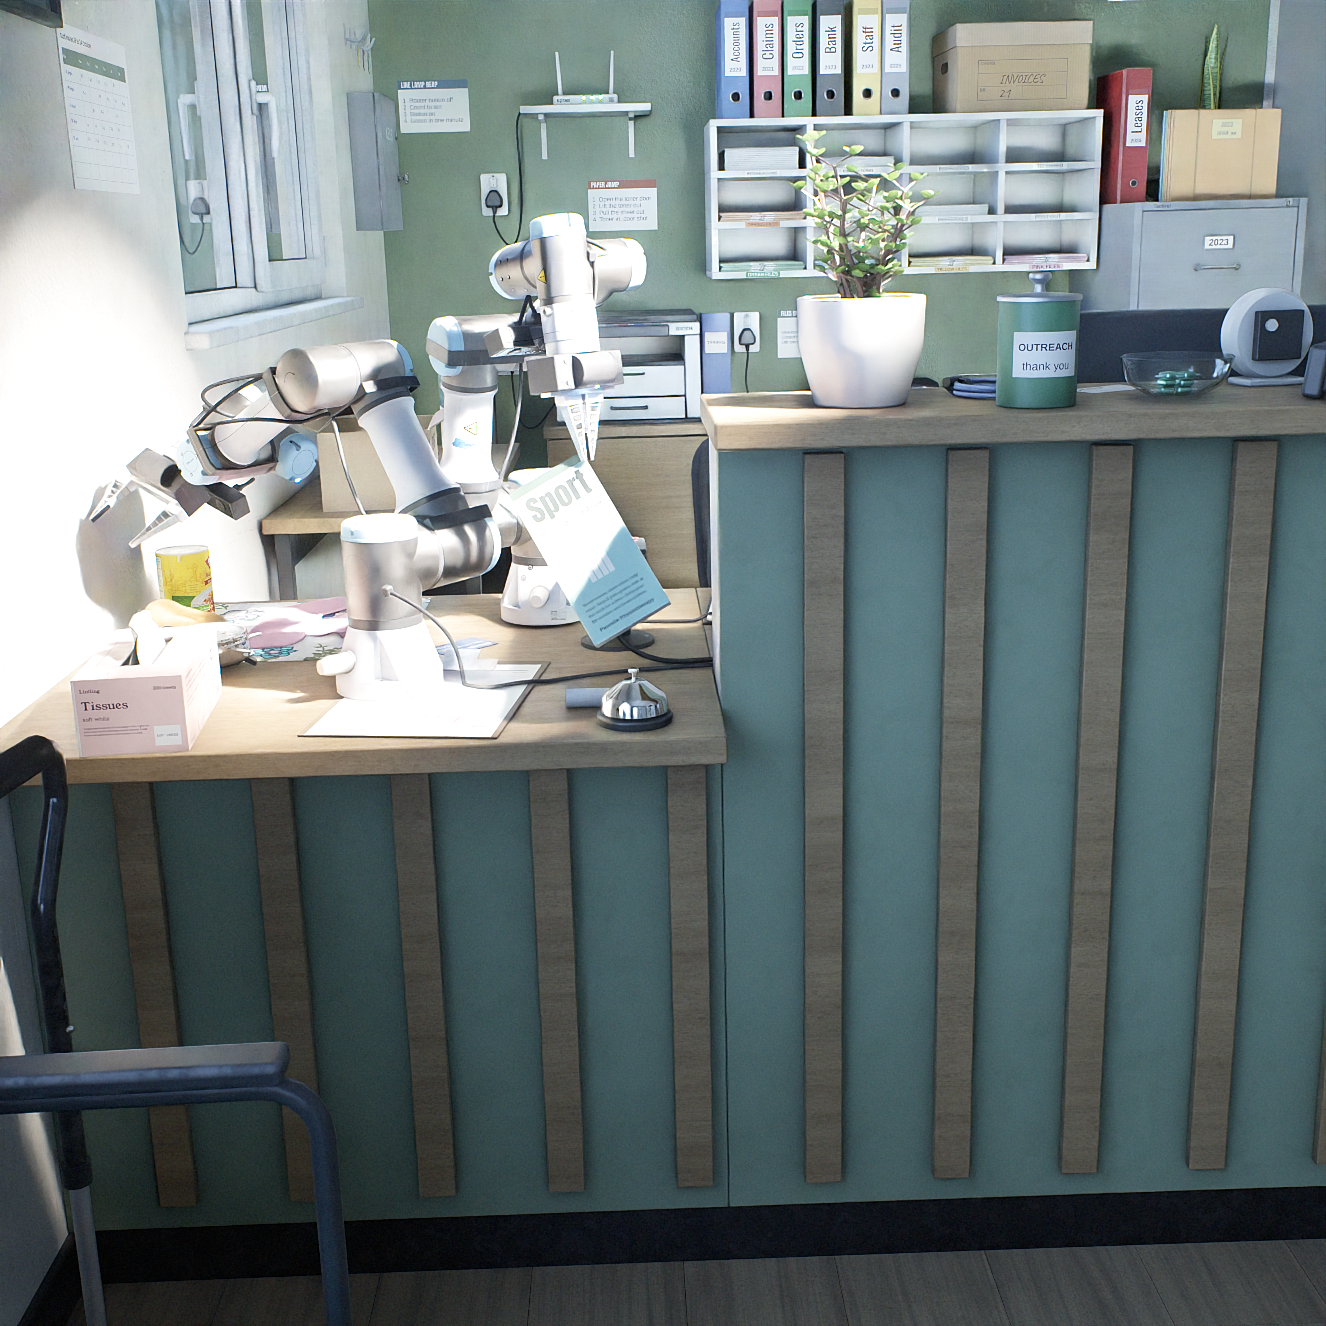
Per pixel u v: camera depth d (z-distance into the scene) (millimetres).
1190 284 4373
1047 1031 1955
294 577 3171
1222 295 4383
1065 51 4513
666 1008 1935
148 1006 1899
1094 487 1767
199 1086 1084
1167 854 1899
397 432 1969
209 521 2765
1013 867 1898
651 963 1919
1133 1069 1972
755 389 5046
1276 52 4932
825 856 1872
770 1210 2016
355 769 1720
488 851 1876
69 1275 1960
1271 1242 2042
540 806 1847
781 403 1791
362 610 1872
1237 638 1816
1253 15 4798
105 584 2209
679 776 1842
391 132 4503
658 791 1863
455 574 1956
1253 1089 1983
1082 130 4671
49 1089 1077
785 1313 1930
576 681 1952
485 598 2418
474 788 1856
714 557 1885
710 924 1908
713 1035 1945
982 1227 2030
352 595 1875
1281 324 1824
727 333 4731
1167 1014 1953
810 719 1828
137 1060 1096
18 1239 1839
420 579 1899
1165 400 1719
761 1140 1984
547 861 1864
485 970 1916
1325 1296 1938
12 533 1882
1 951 1814
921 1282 1981
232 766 1716
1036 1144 1995
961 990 1921
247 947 1900
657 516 4640
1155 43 4811
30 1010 1894
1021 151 4871
